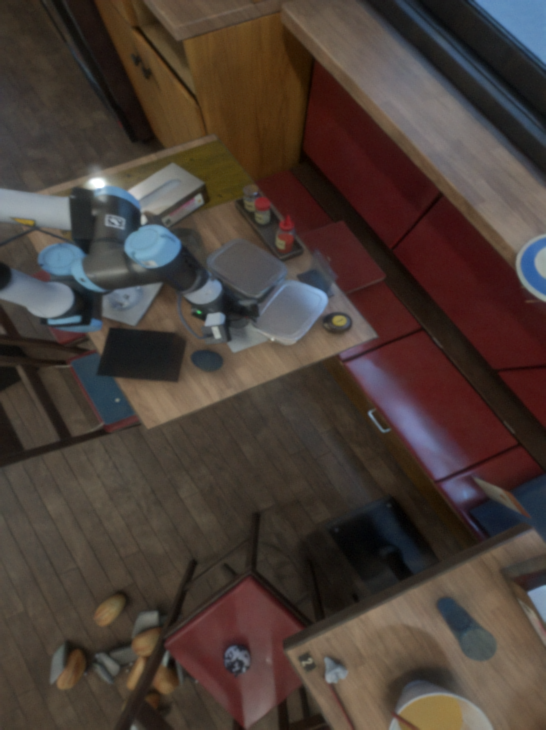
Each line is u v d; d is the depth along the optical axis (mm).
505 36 513
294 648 584
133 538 1248
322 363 1325
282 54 771
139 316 701
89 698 1138
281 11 632
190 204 733
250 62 759
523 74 521
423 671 579
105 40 1136
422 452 917
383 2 604
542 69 499
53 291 455
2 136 1629
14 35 1768
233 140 965
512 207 533
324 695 569
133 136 1534
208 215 768
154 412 669
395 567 1123
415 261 895
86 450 1314
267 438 1333
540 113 537
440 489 905
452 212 686
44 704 1133
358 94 595
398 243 931
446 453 917
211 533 1255
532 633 593
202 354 696
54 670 1093
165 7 642
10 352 1308
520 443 938
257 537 1077
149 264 308
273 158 1112
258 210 696
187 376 686
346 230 1008
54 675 1077
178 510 1271
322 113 848
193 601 1205
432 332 997
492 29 519
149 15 839
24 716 1125
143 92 1206
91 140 1630
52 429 769
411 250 880
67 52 1747
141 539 1247
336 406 1364
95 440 1323
